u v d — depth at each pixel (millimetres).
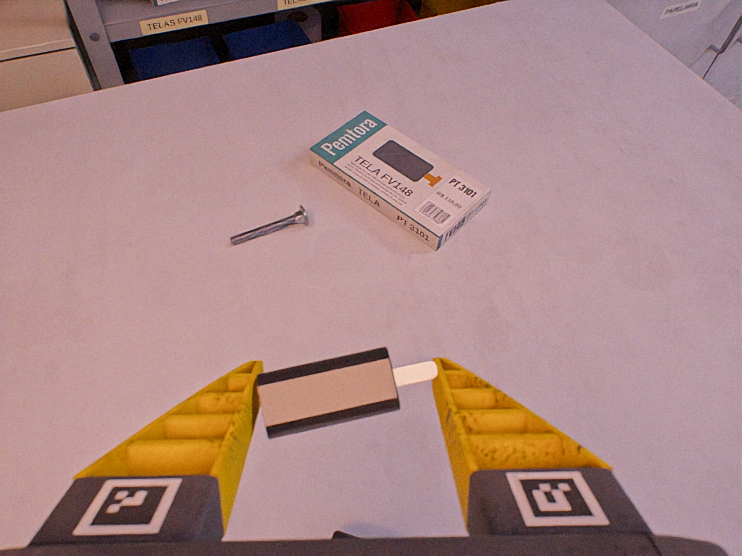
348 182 584
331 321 504
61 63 834
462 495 154
